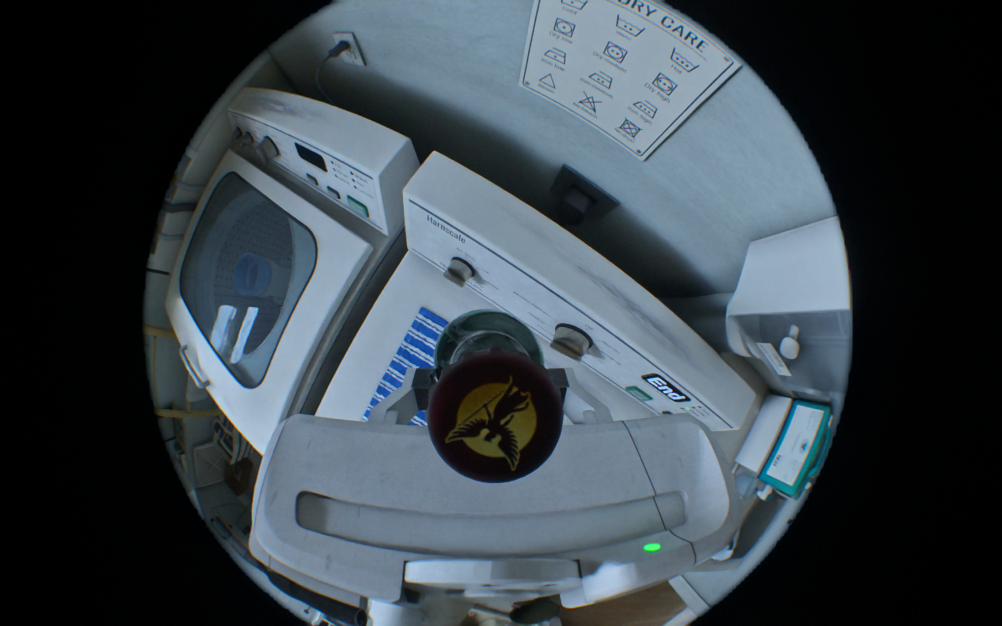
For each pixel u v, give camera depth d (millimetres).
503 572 58
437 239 443
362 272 538
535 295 430
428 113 529
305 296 502
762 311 246
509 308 514
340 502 85
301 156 425
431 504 87
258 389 493
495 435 58
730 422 403
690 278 526
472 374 59
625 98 259
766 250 270
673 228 432
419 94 470
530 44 248
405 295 542
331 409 532
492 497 91
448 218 382
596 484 94
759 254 283
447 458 58
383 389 534
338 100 629
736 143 205
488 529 83
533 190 622
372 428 113
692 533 67
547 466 101
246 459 1344
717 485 81
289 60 418
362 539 75
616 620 1493
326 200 535
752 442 550
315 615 715
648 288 703
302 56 399
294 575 59
